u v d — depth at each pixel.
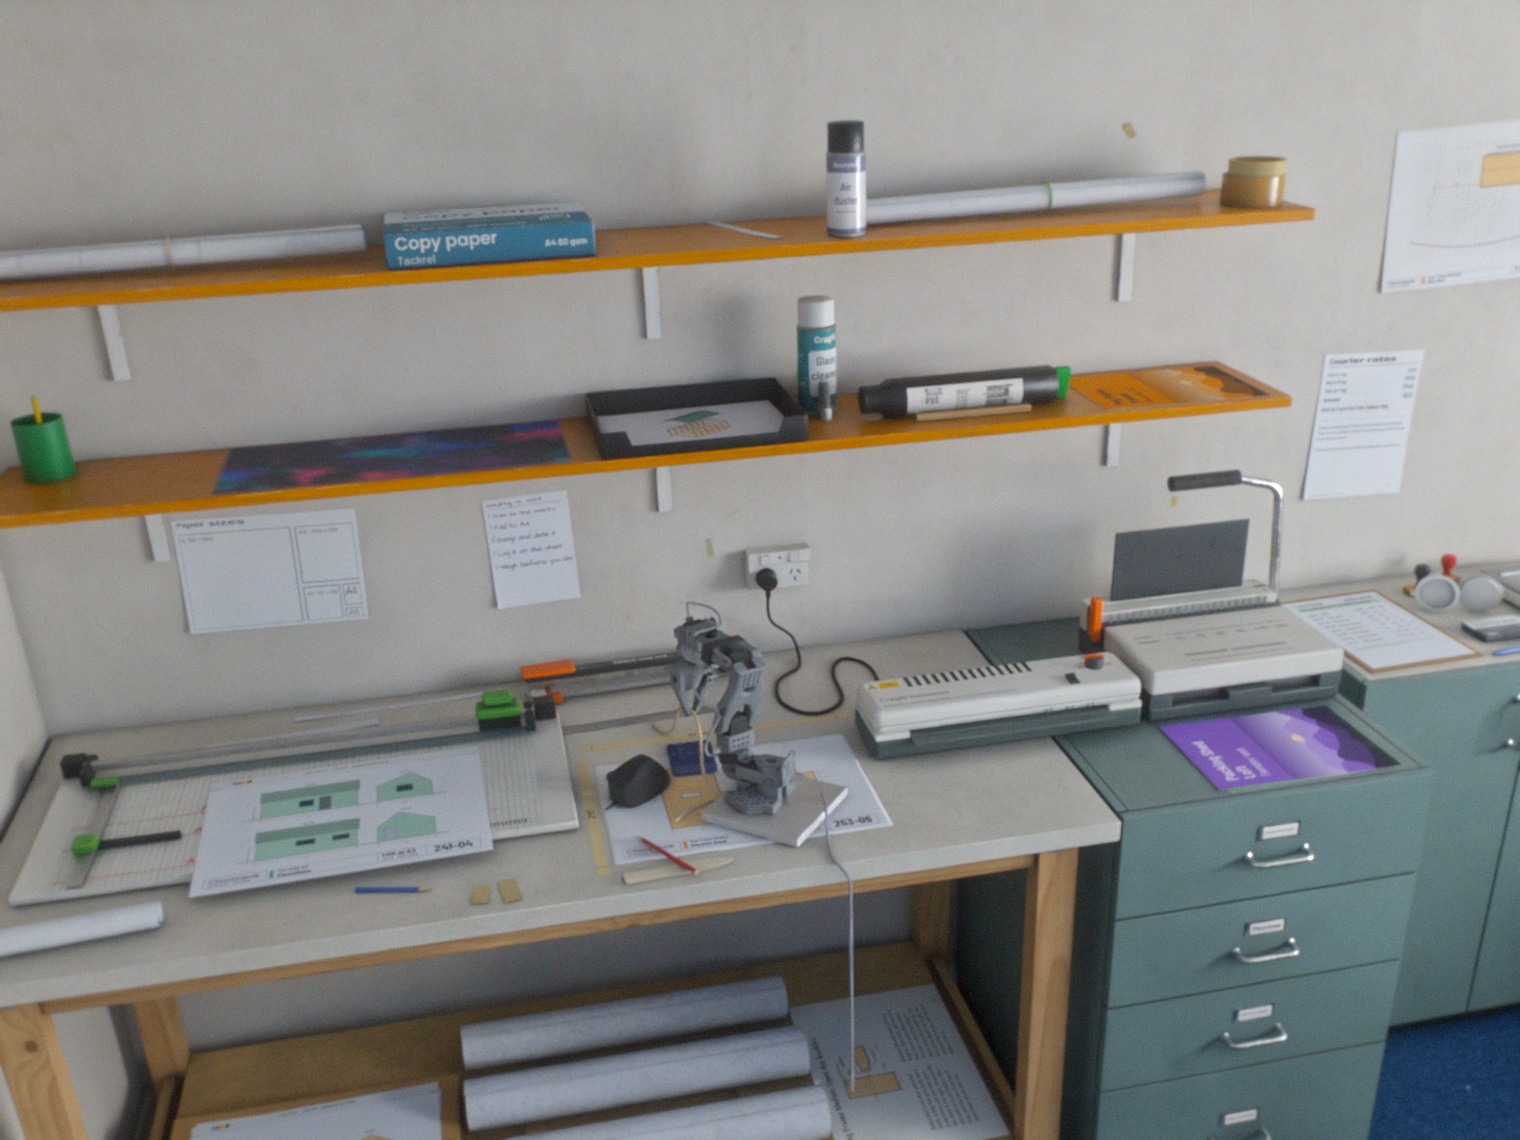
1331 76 2.516
